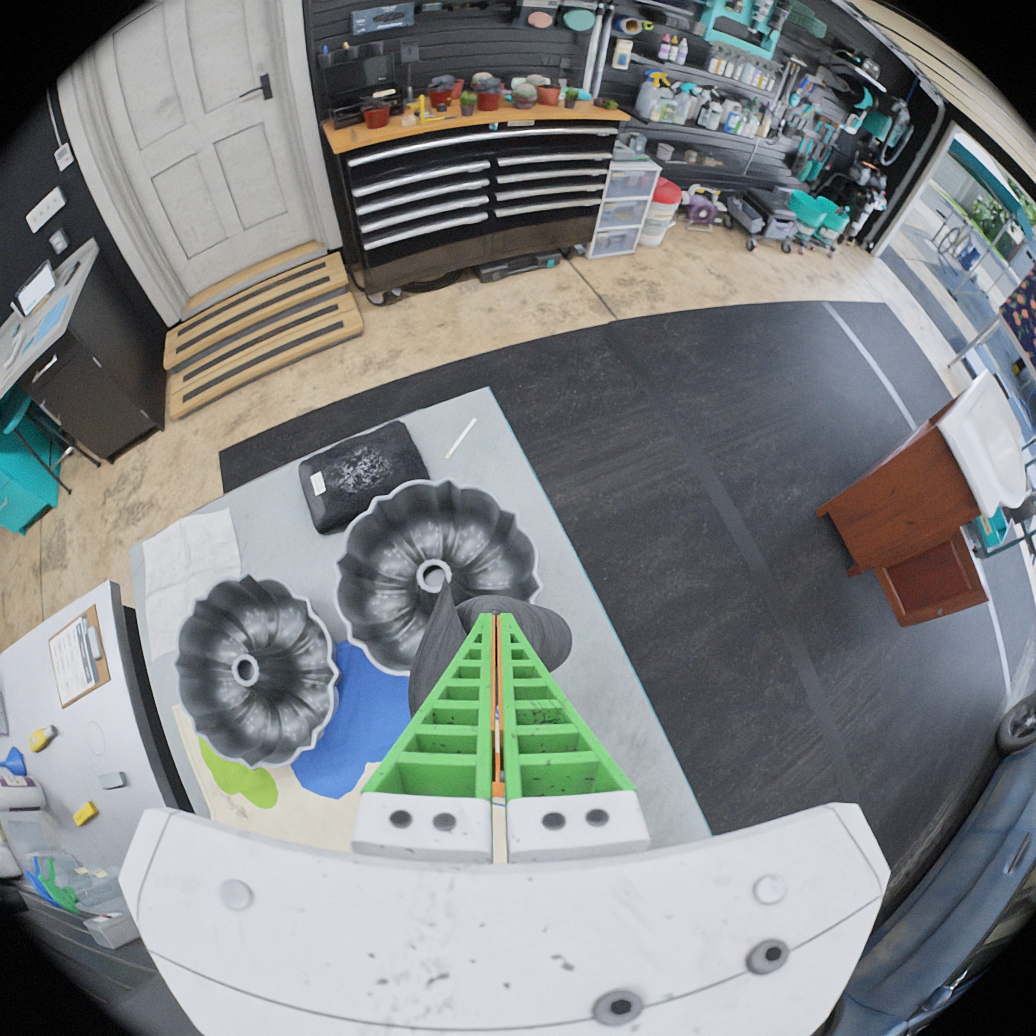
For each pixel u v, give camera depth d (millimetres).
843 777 1327
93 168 604
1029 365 1488
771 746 1379
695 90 1408
